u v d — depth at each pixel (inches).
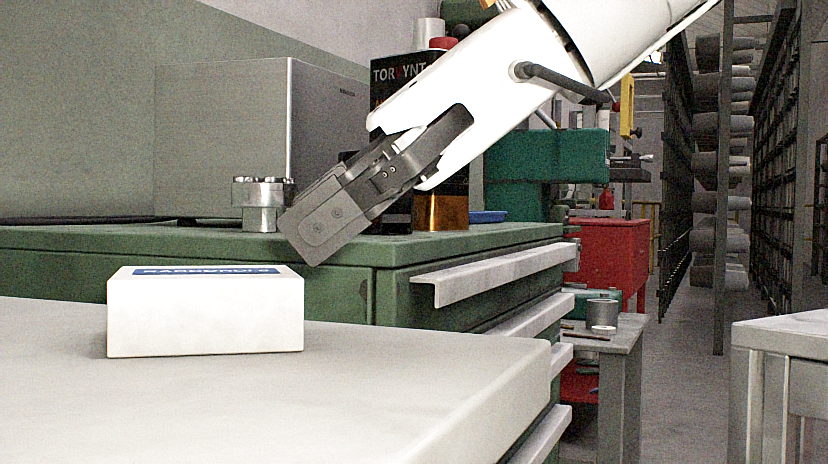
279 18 59.60
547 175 66.27
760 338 20.49
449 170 15.51
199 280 16.18
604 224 119.54
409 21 84.24
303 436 10.87
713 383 171.54
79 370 14.74
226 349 16.38
